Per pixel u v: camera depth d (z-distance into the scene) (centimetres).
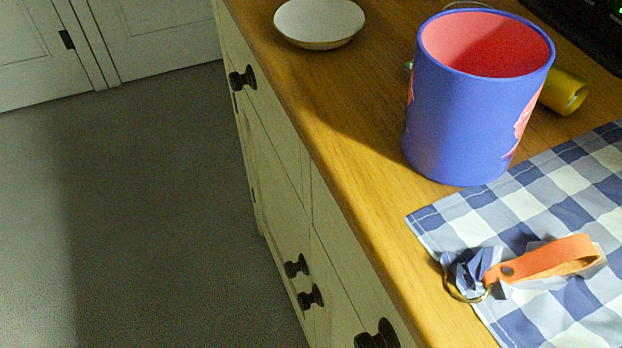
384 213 34.2
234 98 89.1
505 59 35.5
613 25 44.7
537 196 35.0
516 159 37.6
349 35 48.4
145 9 157.0
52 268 122.3
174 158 148.0
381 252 32.1
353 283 47.0
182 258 123.9
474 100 29.5
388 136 39.5
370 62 46.5
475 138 31.7
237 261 123.2
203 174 143.4
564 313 28.9
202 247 126.1
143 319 112.8
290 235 82.7
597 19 46.2
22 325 112.1
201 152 149.7
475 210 34.2
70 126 158.3
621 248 32.0
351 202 35.0
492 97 29.1
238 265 122.4
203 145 151.7
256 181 100.4
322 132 39.9
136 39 163.0
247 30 51.0
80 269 122.0
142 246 126.5
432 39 34.7
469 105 29.8
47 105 165.7
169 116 161.2
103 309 114.6
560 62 46.2
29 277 120.6
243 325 111.6
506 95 29.0
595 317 28.6
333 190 37.1
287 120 52.4
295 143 52.2
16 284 119.4
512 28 33.8
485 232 32.9
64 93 166.4
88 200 137.2
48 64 157.0
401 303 30.2
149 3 156.1
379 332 40.1
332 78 44.8
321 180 46.3
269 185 88.1
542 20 51.1
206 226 130.7
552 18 50.0
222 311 114.0
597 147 38.3
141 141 153.2
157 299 116.3
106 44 160.0
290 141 54.4
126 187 140.3
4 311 114.5
